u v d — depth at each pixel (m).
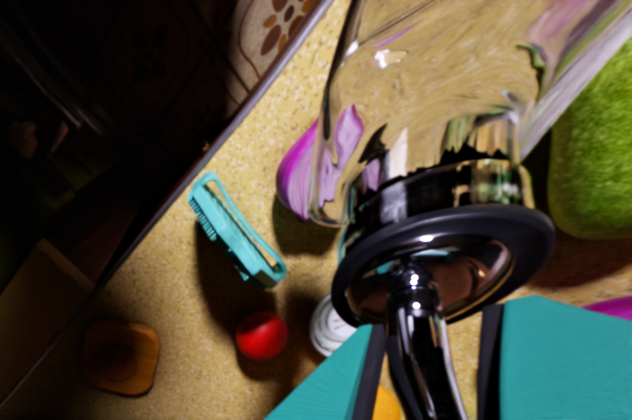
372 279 0.097
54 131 0.591
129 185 1.139
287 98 0.386
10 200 0.518
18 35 0.901
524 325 0.072
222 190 0.368
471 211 0.087
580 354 0.065
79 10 1.088
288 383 0.545
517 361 0.067
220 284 0.489
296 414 0.079
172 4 1.052
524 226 0.087
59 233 0.628
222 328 0.519
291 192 0.377
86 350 0.561
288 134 0.399
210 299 0.502
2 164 0.497
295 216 0.435
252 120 0.398
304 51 0.372
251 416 0.584
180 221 0.459
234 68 1.084
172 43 1.081
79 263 0.613
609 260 0.432
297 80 0.380
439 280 0.093
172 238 0.471
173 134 1.180
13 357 0.606
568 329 0.069
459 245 0.089
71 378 0.607
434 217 0.088
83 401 0.627
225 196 0.371
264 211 0.438
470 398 0.513
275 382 0.547
